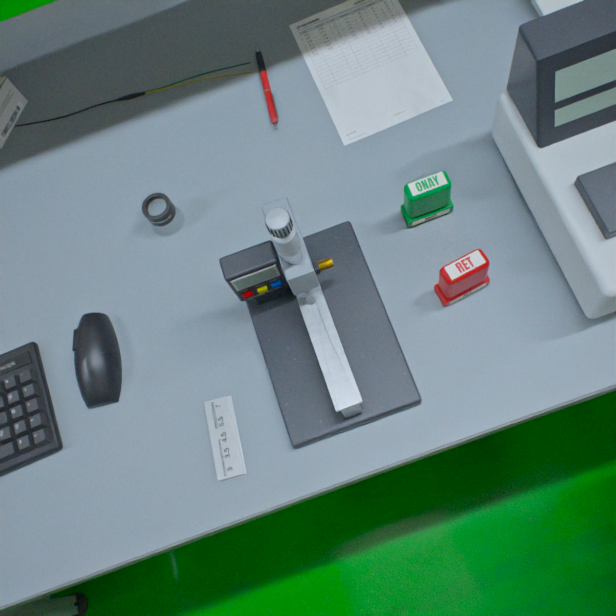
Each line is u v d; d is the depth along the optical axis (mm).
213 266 822
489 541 1467
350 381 674
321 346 690
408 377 725
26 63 972
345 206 822
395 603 1455
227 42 932
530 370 724
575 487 1477
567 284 749
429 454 722
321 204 828
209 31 943
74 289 840
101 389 766
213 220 843
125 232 856
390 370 731
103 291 833
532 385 719
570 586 1417
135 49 951
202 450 749
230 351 782
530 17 871
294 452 733
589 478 1479
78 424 780
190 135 890
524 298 751
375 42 893
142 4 977
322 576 1494
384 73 875
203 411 763
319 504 1545
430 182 740
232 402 761
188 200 858
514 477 1502
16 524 753
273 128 875
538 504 1477
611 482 1470
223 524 719
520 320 744
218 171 866
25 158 917
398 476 1540
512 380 724
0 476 774
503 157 792
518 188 796
